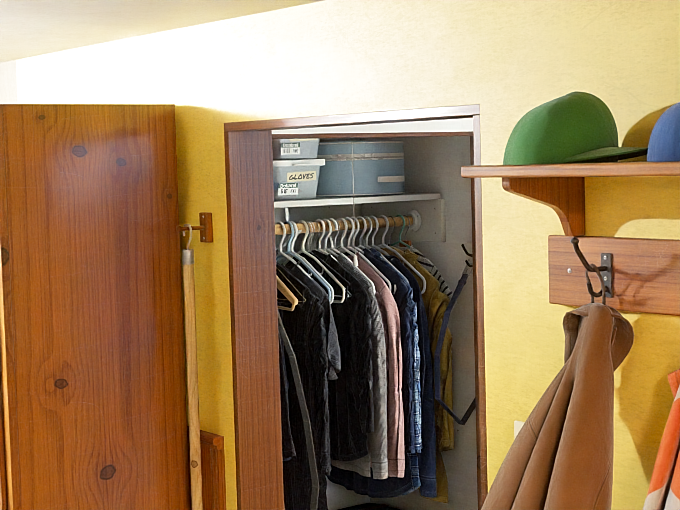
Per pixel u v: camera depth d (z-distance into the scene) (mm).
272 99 2825
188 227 3033
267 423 3074
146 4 2632
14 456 2889
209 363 3110
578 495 1957
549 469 2029
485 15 2285
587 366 2017
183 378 3139
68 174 2938
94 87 3487
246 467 3044
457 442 4289
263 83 2848
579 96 1959
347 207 4547
